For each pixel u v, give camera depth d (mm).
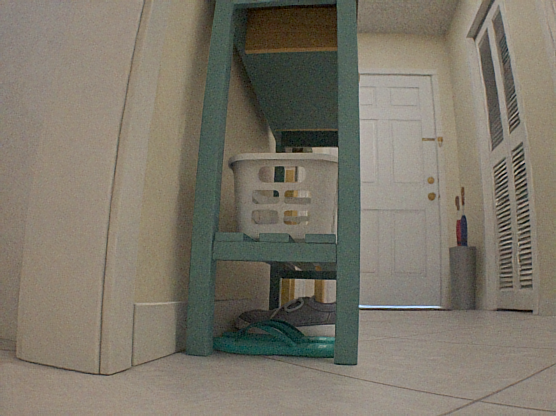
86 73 507
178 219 692
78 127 492
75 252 460
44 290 457
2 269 598
